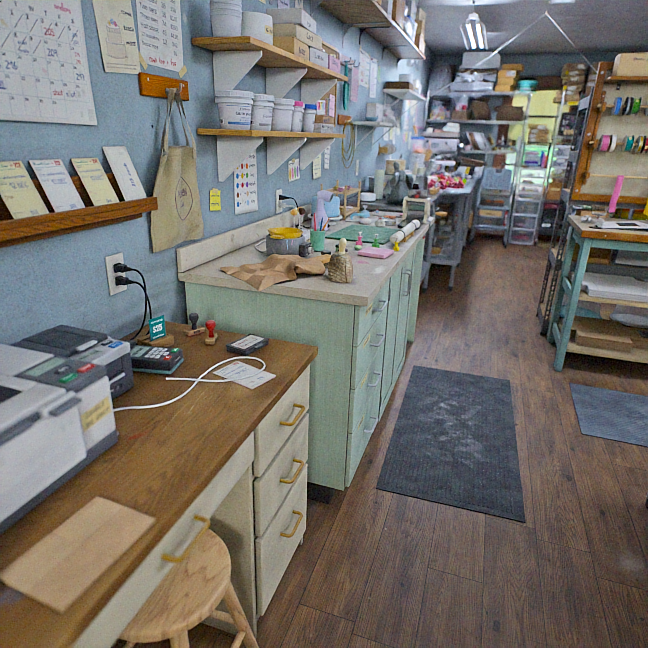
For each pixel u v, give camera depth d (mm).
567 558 1691
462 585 1575
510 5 4165
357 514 1856
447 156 6285
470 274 5211
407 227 2400
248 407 1119
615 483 2074
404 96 4671
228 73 1742
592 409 2635
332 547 1704
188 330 1493
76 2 1165
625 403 2707
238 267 1804
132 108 1402
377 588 1555
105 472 892
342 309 1578
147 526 768
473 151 6506
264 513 1253
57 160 1180
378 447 2260
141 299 1562
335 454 1785
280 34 1968
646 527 1840
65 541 736
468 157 7061
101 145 1312
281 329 1678
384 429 2400
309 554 1672
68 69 1171
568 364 3172
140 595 768
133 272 1507
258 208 2266
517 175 6438
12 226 1010
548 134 6686
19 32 1041
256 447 1156
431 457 2195
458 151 6380
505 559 1679
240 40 1560
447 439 2329
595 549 1733
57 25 1126
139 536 753
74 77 1190
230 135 1680
